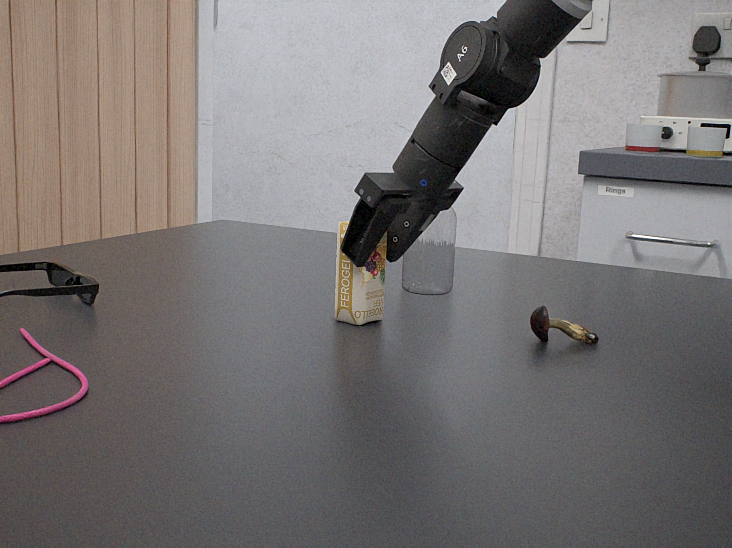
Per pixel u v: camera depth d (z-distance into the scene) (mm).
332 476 509
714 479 529
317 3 3438
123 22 2019
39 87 1828
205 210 2443
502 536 446
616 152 1372
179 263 1144
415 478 511
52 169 1887
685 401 673
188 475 501
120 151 2064
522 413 630
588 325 904
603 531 456
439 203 846
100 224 2045
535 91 1851
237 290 997
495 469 529
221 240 1347
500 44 735
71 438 548
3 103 1753
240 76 3659
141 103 2107
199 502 469
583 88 1819
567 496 496
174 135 2219
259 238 1383
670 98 1499
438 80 766
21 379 656
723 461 558
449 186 812
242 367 709
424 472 520
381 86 3366
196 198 2389
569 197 1868
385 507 472
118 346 753
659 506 489
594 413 637
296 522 451
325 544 430
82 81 1931
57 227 1921
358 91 3415
